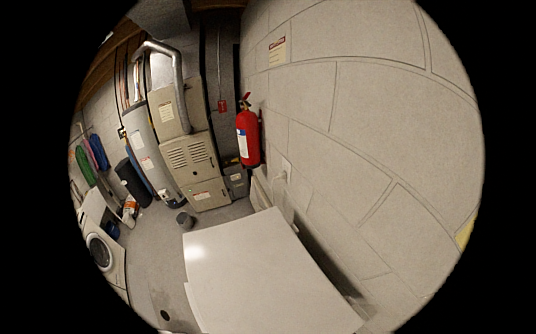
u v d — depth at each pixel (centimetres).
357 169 24.6
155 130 73.1
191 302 13.3
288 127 48.9
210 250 34.3
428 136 8.2
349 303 15.3
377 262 17.8
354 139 23.7
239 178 138.4
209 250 34.2
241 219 48.5
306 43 24.7
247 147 74.9
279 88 46.2
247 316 14.1
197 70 71.0
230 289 22.5
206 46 66.0
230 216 132.6
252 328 9.7
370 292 15.8
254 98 78.1
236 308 16.3
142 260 43.8
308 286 24.5
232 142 131.0
